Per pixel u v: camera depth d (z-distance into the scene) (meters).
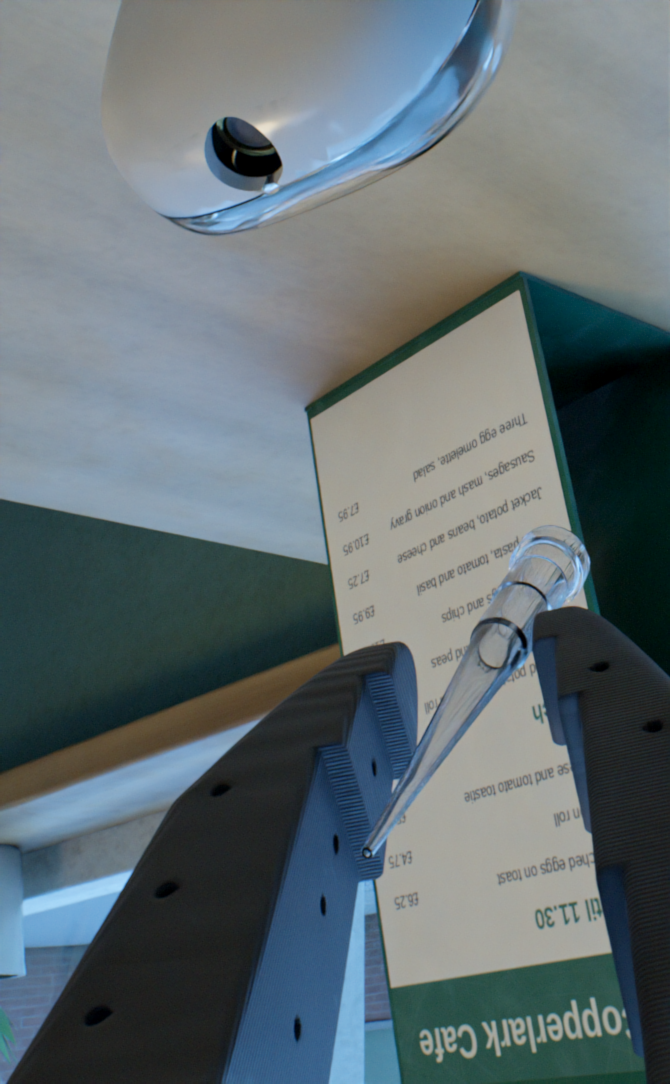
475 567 0.332
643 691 0.096
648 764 0.087
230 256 0.313
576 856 0.296
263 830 0.088
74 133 0.265
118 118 0.131
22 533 0.983
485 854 0.316
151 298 0.326
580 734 0.099
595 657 0.102
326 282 0.329
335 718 0.100
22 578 0.958
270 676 0.624
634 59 0.265
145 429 0.394
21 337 0.335
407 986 0.328
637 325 0.368
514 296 0.336
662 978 0.069
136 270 0.314
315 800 0.093
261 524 0.479
